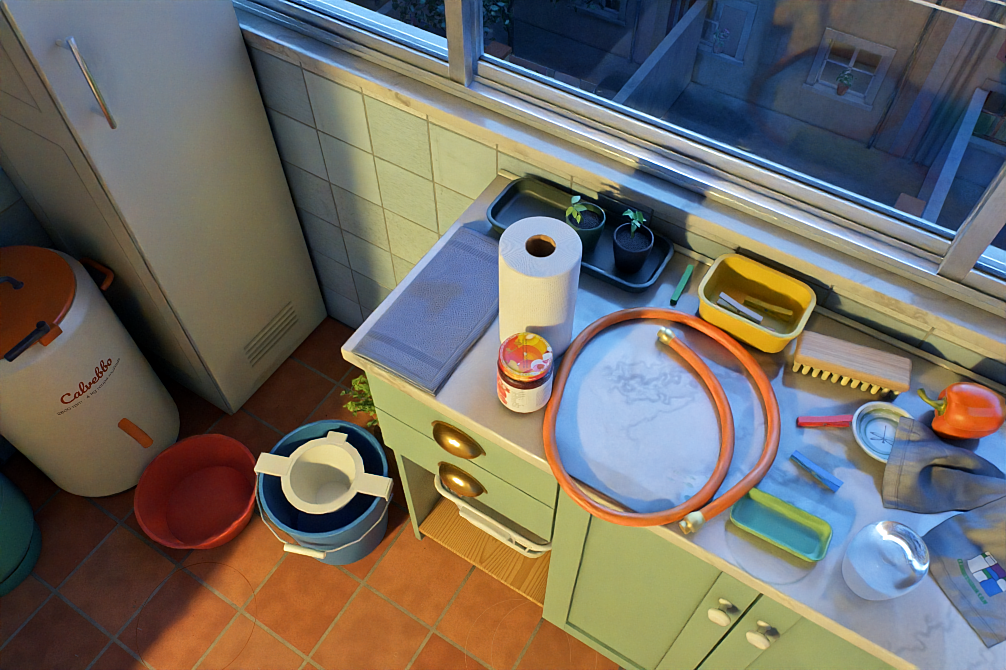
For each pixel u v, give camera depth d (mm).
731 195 1199
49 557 1855
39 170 1519
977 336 1075
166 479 1920
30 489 1957
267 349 2051
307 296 2105
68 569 1838
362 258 1917
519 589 1723
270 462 1705
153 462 1880
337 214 1832
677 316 1181
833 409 1104
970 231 1032
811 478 1042
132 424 1752
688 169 1246
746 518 1004
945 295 1110
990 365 1114
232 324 1876
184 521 1899
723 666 1311
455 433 1206
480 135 1341
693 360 1133
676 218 1229
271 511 1667
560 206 1332
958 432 1046
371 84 1404
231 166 1637
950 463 1036
